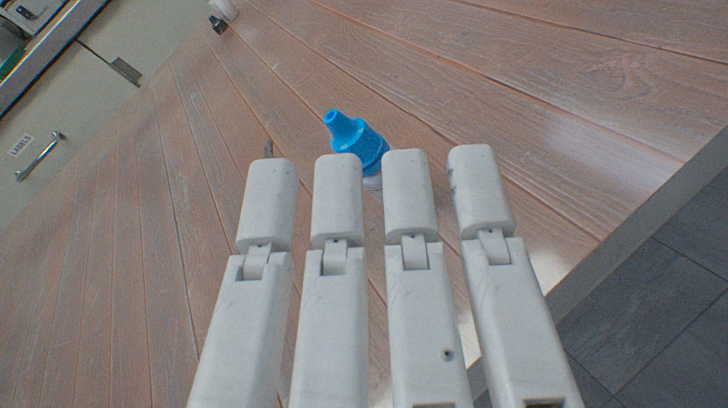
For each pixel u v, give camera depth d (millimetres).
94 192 550
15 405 362
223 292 96
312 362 82
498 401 78
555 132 196
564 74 210
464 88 247
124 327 327
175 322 291
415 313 88
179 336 280
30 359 394
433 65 276
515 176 196
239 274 100
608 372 805
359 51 343
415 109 263
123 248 406
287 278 104
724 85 163
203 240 328
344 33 376
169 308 305
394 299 92
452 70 262
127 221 435
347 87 324
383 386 179
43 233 584
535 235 175
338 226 107
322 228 107
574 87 203
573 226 168
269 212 110
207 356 85
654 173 161
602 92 193
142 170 490
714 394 708
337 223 107
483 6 278
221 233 318
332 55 367
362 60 332
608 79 194
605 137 180
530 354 80
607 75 196
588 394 805
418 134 249
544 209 179
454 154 120
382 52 321
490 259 100
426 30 302
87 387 312
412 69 287
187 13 831
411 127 256
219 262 299
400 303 90
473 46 263
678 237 856
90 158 652
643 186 161
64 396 324
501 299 89
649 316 814
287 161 122
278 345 92
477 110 232
